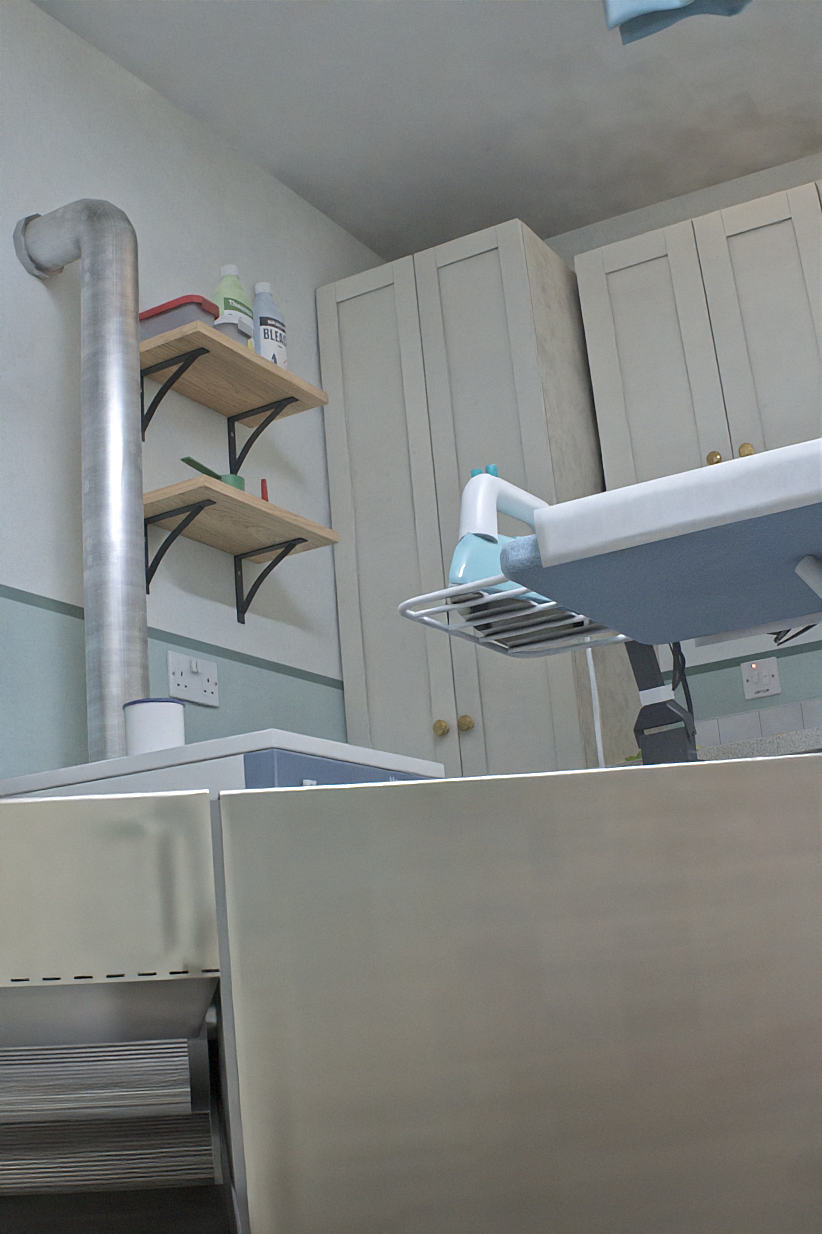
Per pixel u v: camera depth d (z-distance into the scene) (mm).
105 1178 580
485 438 3092
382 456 3218
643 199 3578
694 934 545
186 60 2879
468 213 3592
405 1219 499
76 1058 544
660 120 3230
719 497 1113
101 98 2789
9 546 2324
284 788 537
